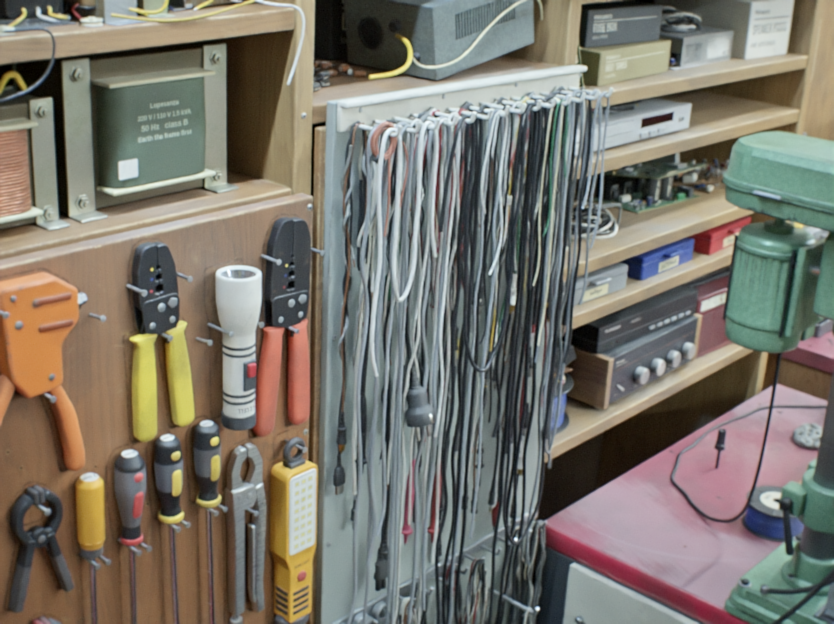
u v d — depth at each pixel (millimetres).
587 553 1813
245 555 1396
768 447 2150
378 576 1541
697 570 1761
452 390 1514
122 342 1178
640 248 1926
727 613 1666
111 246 1137
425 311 1472
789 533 1604
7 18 1070
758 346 1593
